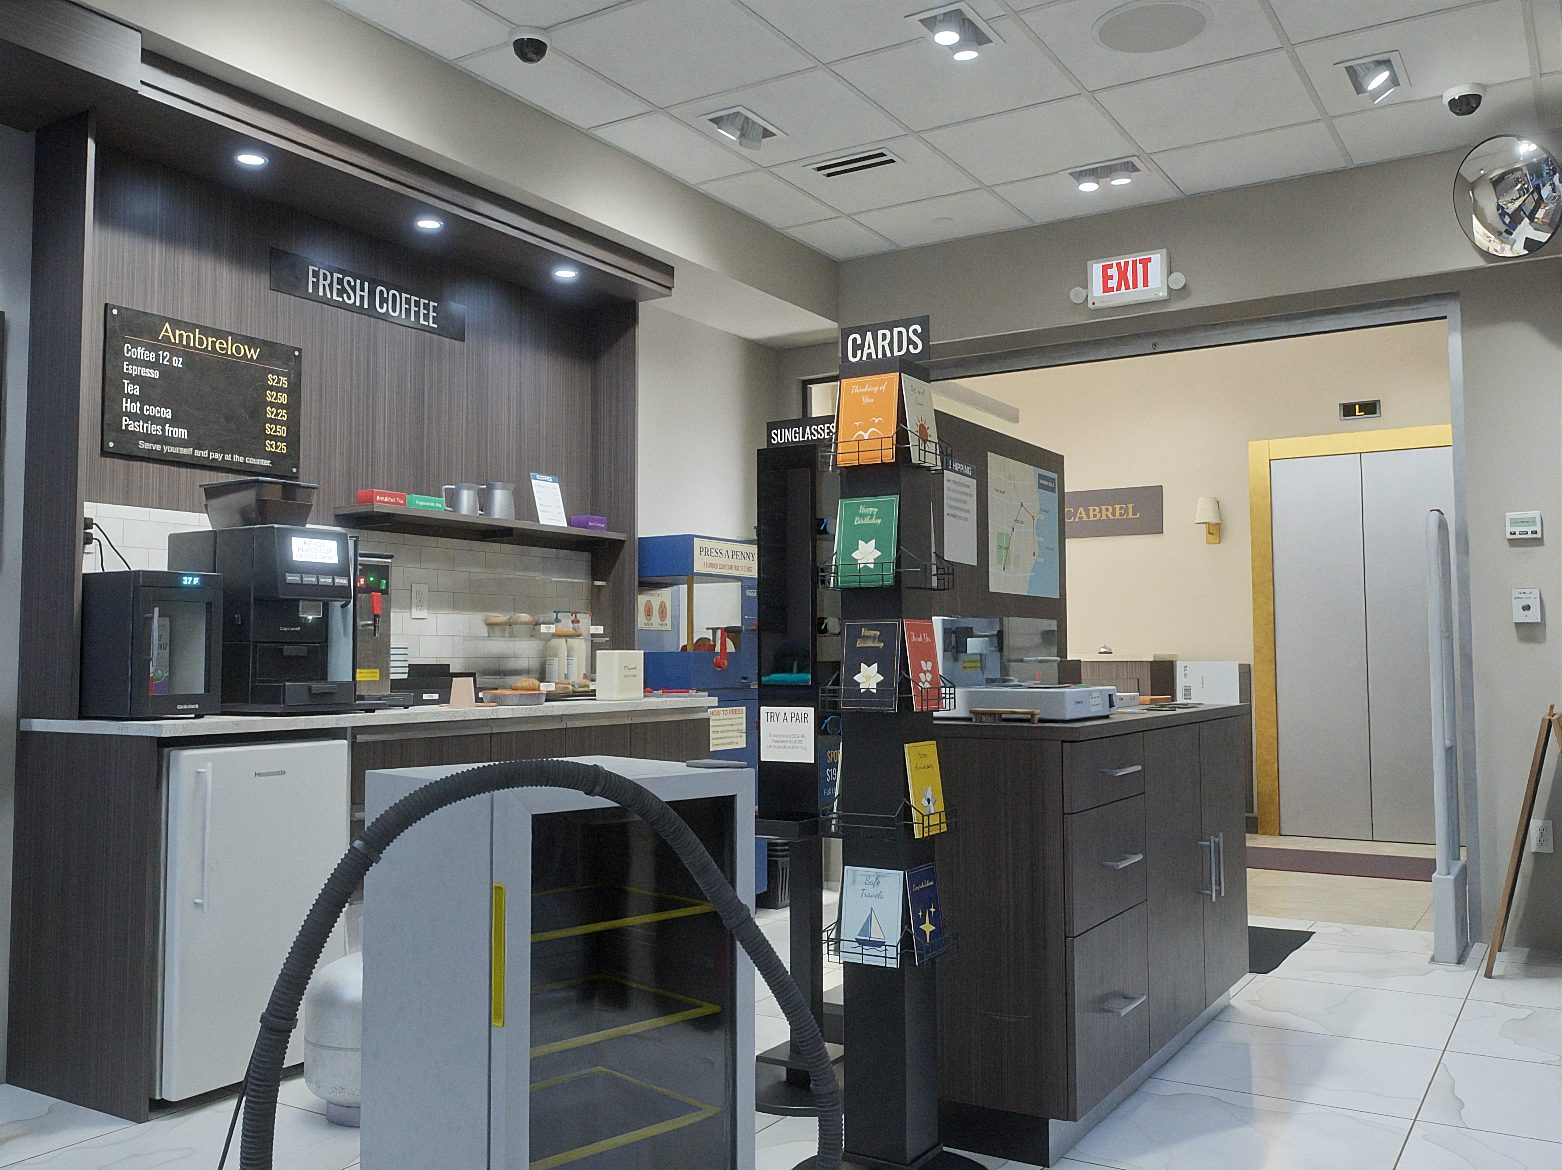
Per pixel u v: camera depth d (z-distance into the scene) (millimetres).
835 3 3644
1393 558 7481
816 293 5833
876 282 5897
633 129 4504
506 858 1918
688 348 5871
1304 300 5230
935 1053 2617
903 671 2558
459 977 1999
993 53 3951
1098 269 5310
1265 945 4775
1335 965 4477
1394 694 7443
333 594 3498
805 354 6426
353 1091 2922
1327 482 7685
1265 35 3841
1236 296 5072
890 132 4541
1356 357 7661
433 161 4014
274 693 3345
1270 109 4360
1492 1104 3080
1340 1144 2834
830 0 3627
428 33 3806
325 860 3391
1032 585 4066
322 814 3388
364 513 4154
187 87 3353
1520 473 4807
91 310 3527
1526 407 4808
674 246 4946
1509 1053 3475
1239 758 3955
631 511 5125
